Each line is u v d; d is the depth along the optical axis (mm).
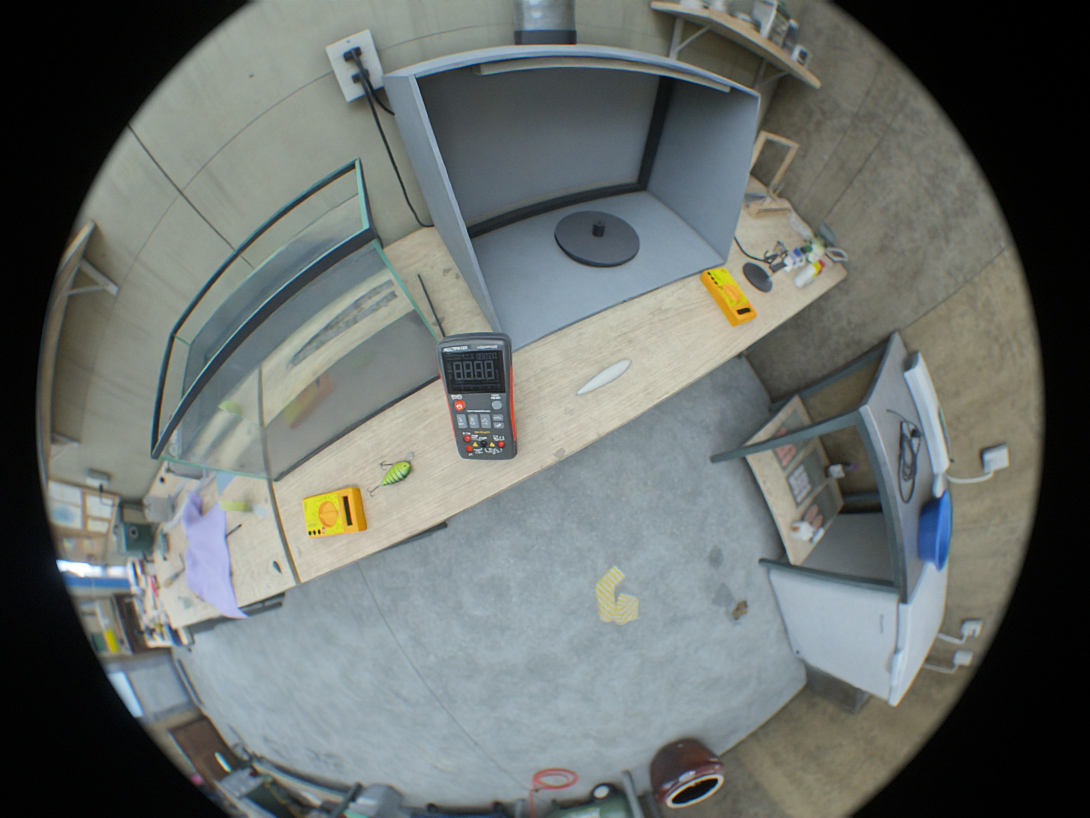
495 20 146
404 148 345
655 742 744
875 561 442
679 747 654
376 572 1059
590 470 1174
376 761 654
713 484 1135
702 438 1194
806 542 808
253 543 353
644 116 351
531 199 493
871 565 448
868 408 347
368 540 366
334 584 1031
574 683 905
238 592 316
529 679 917
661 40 204
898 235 250
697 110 274
